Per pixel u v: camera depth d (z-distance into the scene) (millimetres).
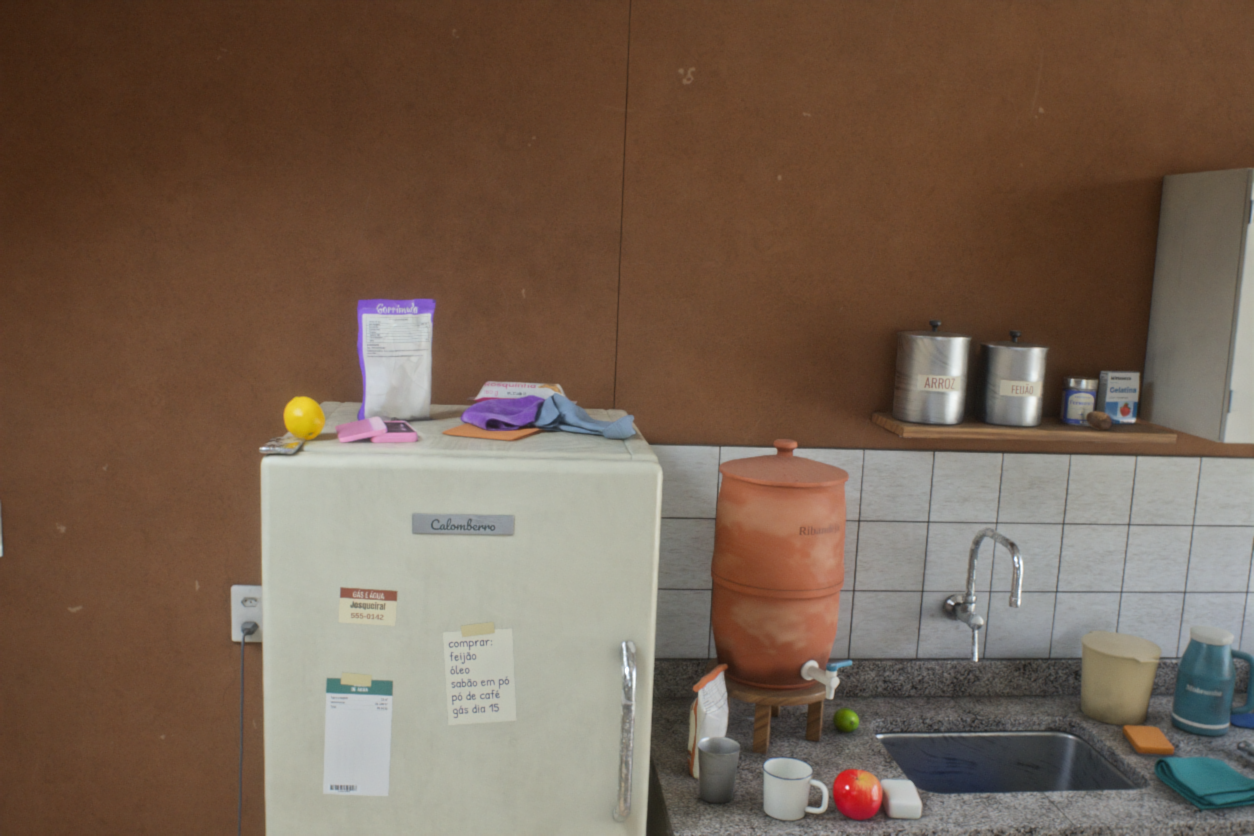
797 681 2168
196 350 2261
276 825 1773
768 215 2333
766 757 2173
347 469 1700
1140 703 2371
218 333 2261
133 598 2323
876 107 2321
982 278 2397
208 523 2315
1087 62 2349
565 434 1969
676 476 2388
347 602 1730
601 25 2244
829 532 2129
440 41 2219
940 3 2302
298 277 2260
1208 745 2290
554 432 1985
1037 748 2416
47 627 2314
